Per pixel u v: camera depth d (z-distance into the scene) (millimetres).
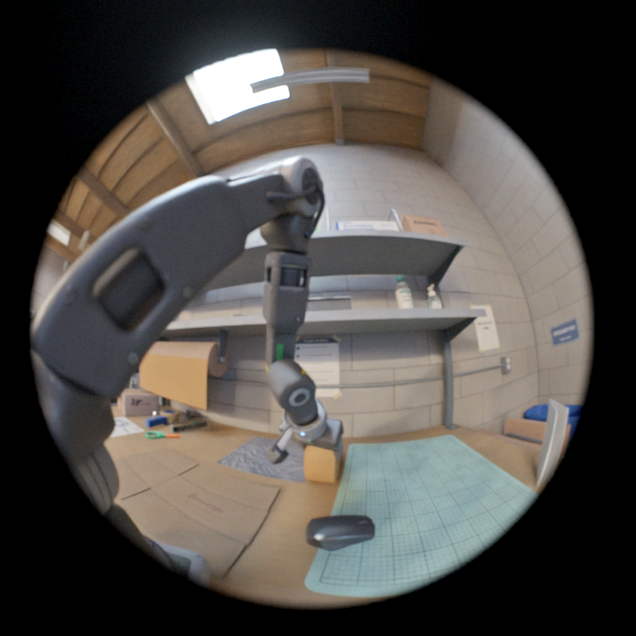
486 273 751
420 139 1174
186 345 642
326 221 1009
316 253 654
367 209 1001
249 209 100
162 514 93
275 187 112
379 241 561
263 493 262
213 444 489
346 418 701
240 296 946
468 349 675
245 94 663
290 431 223
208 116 795
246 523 155
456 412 606
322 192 139
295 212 148
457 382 647
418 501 187
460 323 549
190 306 1004
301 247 182
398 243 556
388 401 692
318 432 238
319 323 592
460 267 792
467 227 862
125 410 425
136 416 476
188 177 1796
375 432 663
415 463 348
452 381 604
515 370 557
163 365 618
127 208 1701
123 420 372
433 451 384
